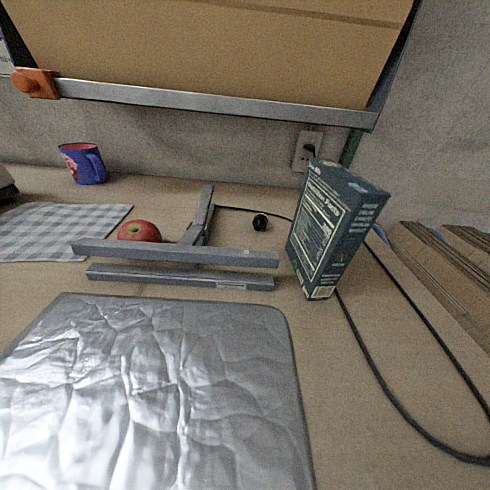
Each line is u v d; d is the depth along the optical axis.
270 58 0.348
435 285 0.470
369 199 0.192
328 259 0.245
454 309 0.425
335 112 0.390
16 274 0.297
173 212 0.485
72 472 0.150
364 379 0.224
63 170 0.637
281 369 0.222
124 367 0.209
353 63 0.350
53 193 0.508
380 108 0.385
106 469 0.153
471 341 0.275
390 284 0.351
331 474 0.164
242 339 0.244
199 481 0.153
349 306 0.304
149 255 0.270
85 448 0.161
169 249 0.271
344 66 0.353
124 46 0.342
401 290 0.336
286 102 0.397
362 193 0.187
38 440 0.162
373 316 0.293
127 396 0.190
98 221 0.421
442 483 0.166
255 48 0.339
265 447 0.170
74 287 0.287
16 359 0.206
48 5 0.308
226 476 0.156
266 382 0.209
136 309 0.265
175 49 0.343
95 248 0.264
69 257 0.331
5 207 0.437
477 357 0.257
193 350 0.228
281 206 0.567
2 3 0.308
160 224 0.438
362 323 0.282
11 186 0.443
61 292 0.279
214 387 0.202
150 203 0.512
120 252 0.267
